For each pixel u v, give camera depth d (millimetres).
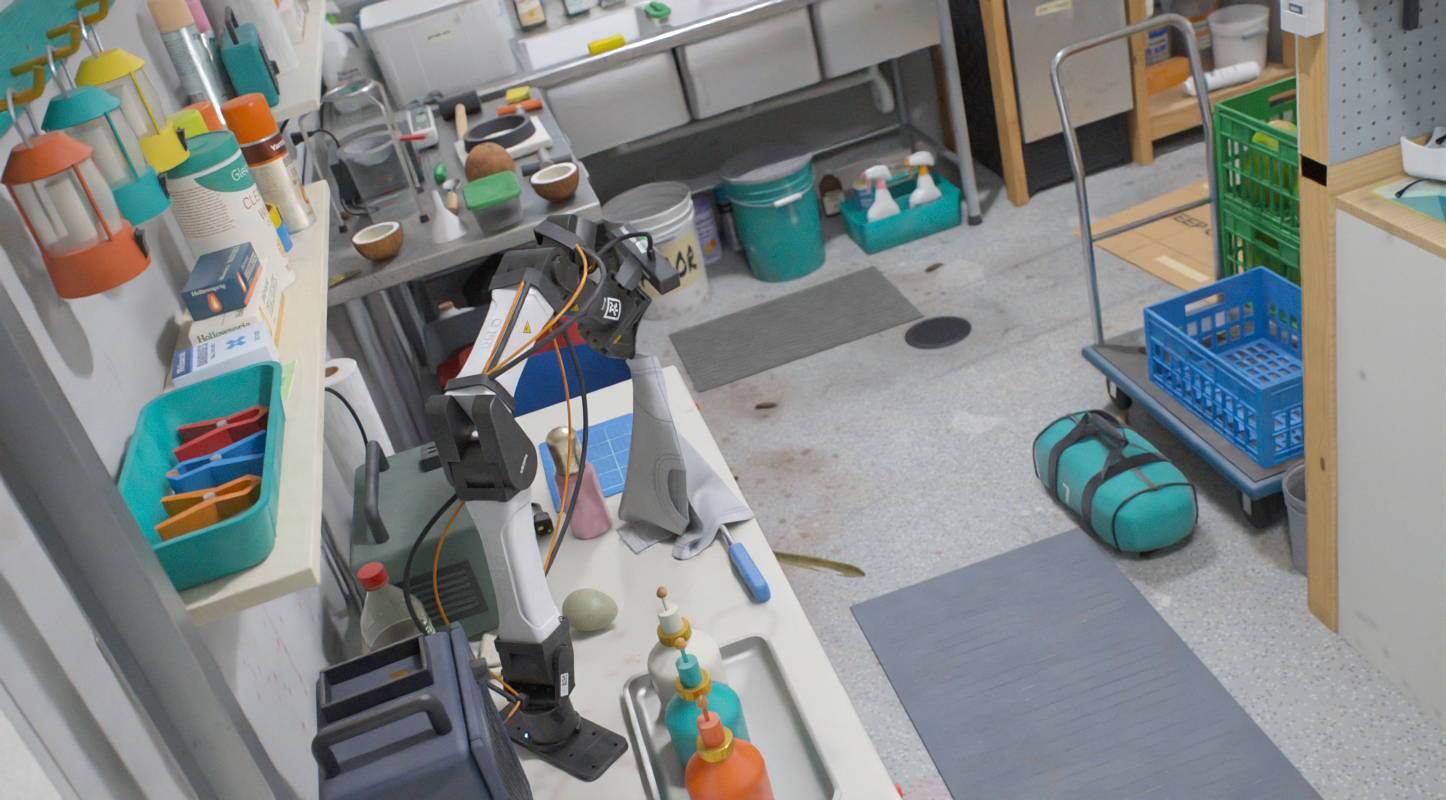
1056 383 3507
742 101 4088
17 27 1437
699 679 1535
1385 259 2014
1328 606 2517
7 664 976
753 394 3841
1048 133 4385
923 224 4429
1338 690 2416
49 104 1383
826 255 4527
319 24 2773
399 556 1814
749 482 3457
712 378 3973
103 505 1016
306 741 1672
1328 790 2240
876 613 2891
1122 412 3322
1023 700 2572
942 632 2789
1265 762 2313
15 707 970
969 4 4455
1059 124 4380
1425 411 2042
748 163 4361
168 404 1404
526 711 1646
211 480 1315
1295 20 1973
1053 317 3804
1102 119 4459
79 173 1220
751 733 1617
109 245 1254
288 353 1578
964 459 3313
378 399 3307
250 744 1119
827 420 3624
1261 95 3197
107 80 1532
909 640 2793
